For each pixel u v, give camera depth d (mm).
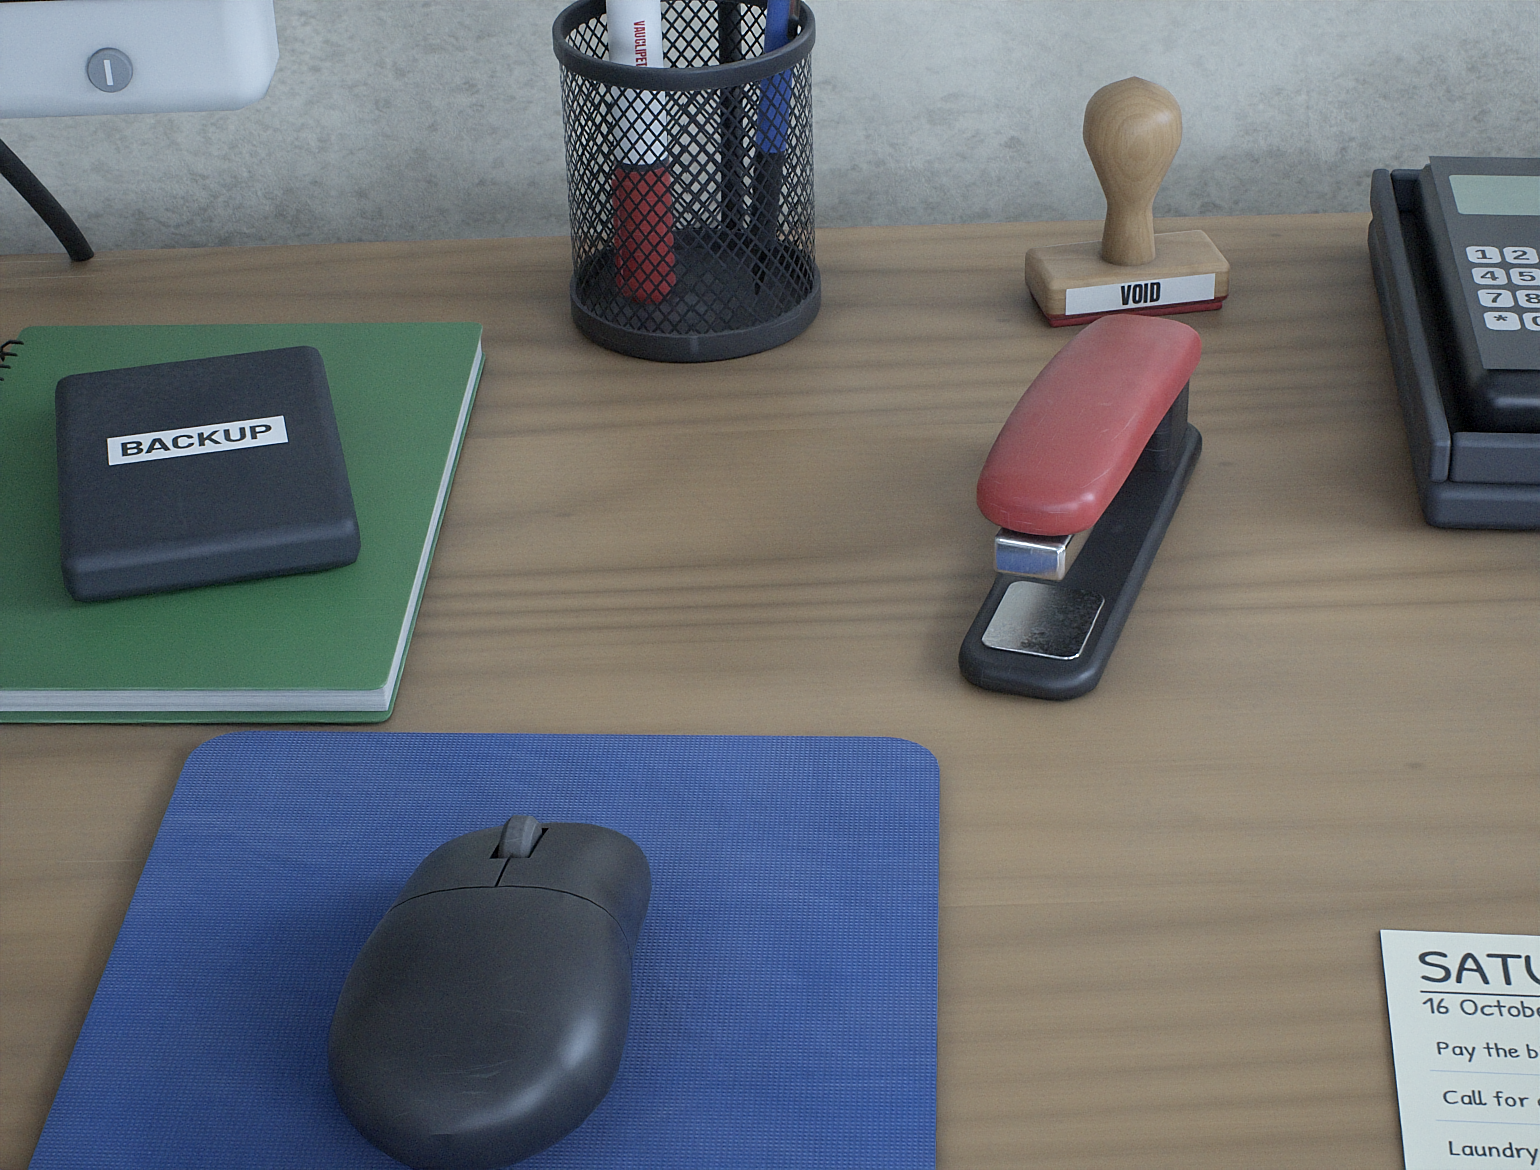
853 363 913
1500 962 652
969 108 1058
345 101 1053
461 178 1070
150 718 750
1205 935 665
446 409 869
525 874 626
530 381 909
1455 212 897
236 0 827
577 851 639
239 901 679
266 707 750
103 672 750
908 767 719
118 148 1061
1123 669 761
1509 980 647
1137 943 664
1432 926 666
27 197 964
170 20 827
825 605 792
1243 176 1074
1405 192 956
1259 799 710
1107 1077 625
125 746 743
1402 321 870
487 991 593
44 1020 650
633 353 919
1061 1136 609
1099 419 754
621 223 898
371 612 772
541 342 932
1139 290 927
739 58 970
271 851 696
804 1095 617
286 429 825
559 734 735
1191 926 668
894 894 675
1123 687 753
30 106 842
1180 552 810
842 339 928
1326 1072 624
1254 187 1076
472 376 900
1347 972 652
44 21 827
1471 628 773
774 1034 634
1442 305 866
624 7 890
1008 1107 618
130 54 832
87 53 832
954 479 849
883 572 805
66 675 750
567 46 883
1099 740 733
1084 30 1043
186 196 1071
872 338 928
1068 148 1067
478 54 1044
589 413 890
